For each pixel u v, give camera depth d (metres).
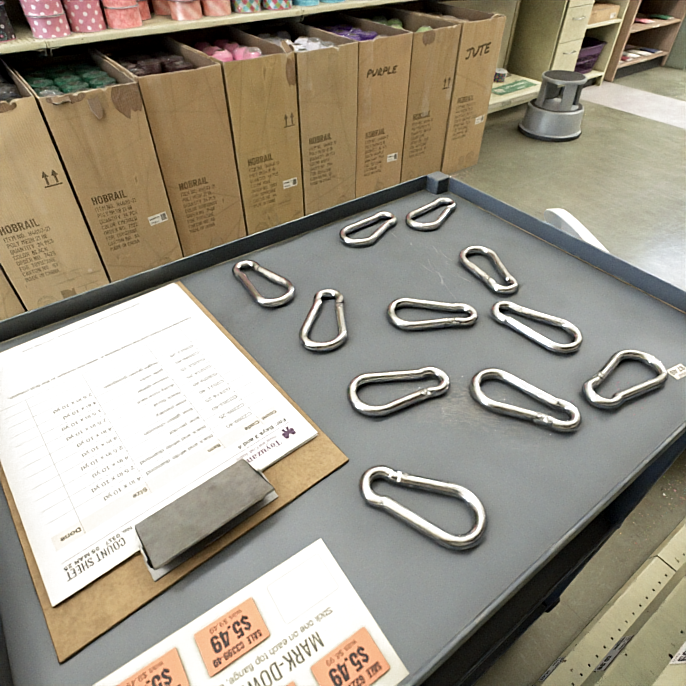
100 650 0.298
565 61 3.632
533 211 2.507
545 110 3.136
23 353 0.480
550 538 0.349
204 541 0.343
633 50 4.486
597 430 0.419
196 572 0.332
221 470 0.383
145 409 0.428
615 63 4.120
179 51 1.997
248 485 0.362
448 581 0.328
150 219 1.893
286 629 0.306
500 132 3.329
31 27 1.697
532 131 3.242
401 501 0.371
